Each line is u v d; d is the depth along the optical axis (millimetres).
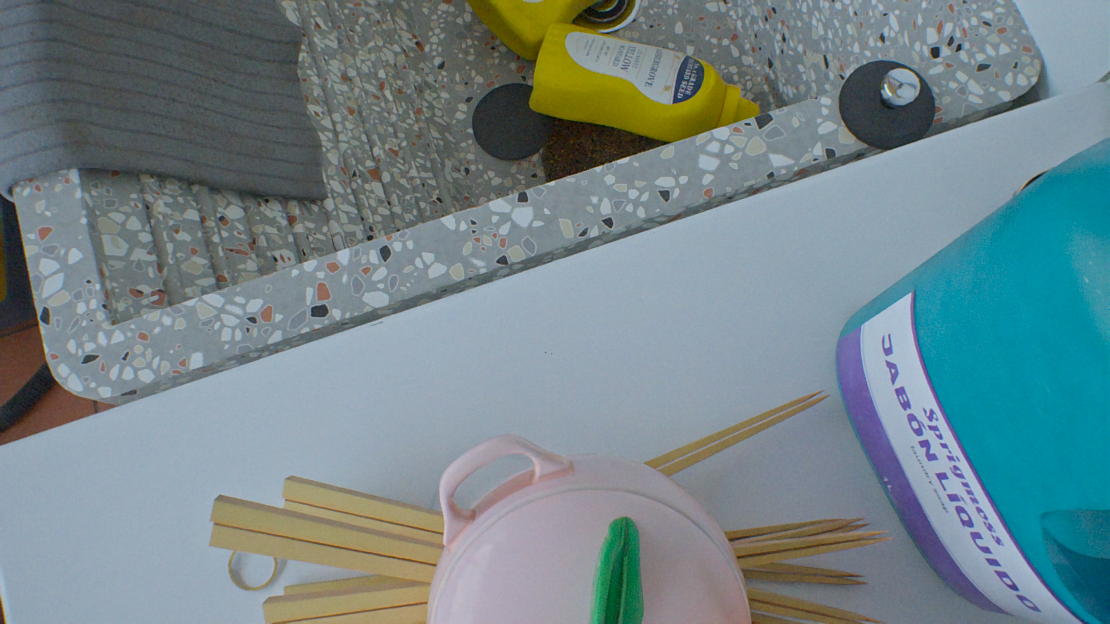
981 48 466
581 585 240
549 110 694
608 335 358
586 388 353
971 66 464
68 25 475
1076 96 384
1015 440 227
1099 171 190
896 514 336
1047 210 196
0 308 1221
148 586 335
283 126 581
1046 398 205
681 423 350
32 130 444
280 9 647
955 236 368
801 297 362
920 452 287
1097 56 427
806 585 336
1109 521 230
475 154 763
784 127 455
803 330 359
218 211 523
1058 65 456
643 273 364
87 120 460
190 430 349
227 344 428
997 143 378
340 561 281
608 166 450
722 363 356
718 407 352
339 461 346
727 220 370
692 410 351
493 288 363
